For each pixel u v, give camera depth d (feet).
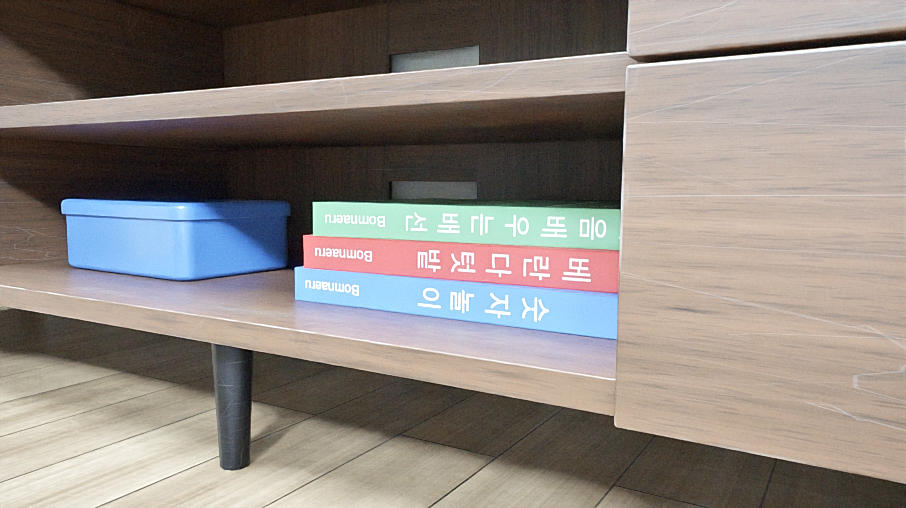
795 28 0.832
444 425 2.048
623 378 0.976
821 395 0.850
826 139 0.825
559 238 1.428
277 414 2.135
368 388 2.410
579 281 1.383
